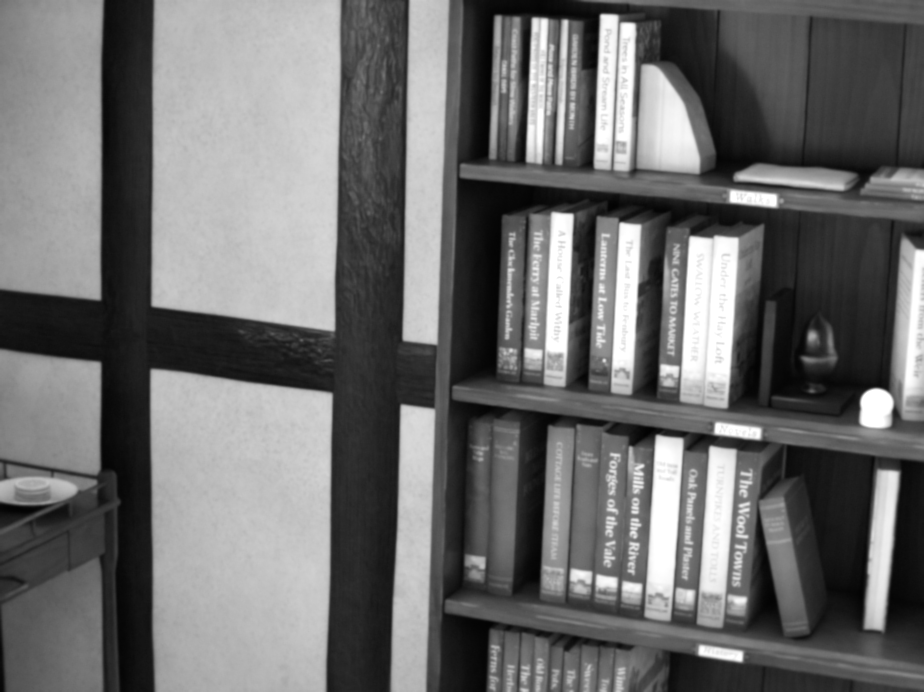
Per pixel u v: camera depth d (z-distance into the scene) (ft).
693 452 8.353
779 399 8.282
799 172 8.192
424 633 9.953
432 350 9.625
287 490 10.099
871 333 8.718
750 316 8.500
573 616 8.561
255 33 9.687
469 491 8.796
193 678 10.547
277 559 10.199
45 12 10.128
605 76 8.206
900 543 8.842
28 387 10.602
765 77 8.686
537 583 8.974
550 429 8.588
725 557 8.401
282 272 9.875
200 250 10.031
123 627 10.641
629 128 8.231
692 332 8.286
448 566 8.734
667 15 8.802
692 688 9.363
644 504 8.469
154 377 10.278
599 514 8.573
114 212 10.167
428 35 9.344
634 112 8.256
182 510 10.366
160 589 10.517
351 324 9.764
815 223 8.724
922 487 8.756
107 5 9.959
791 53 8.620
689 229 8.232
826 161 8.652
